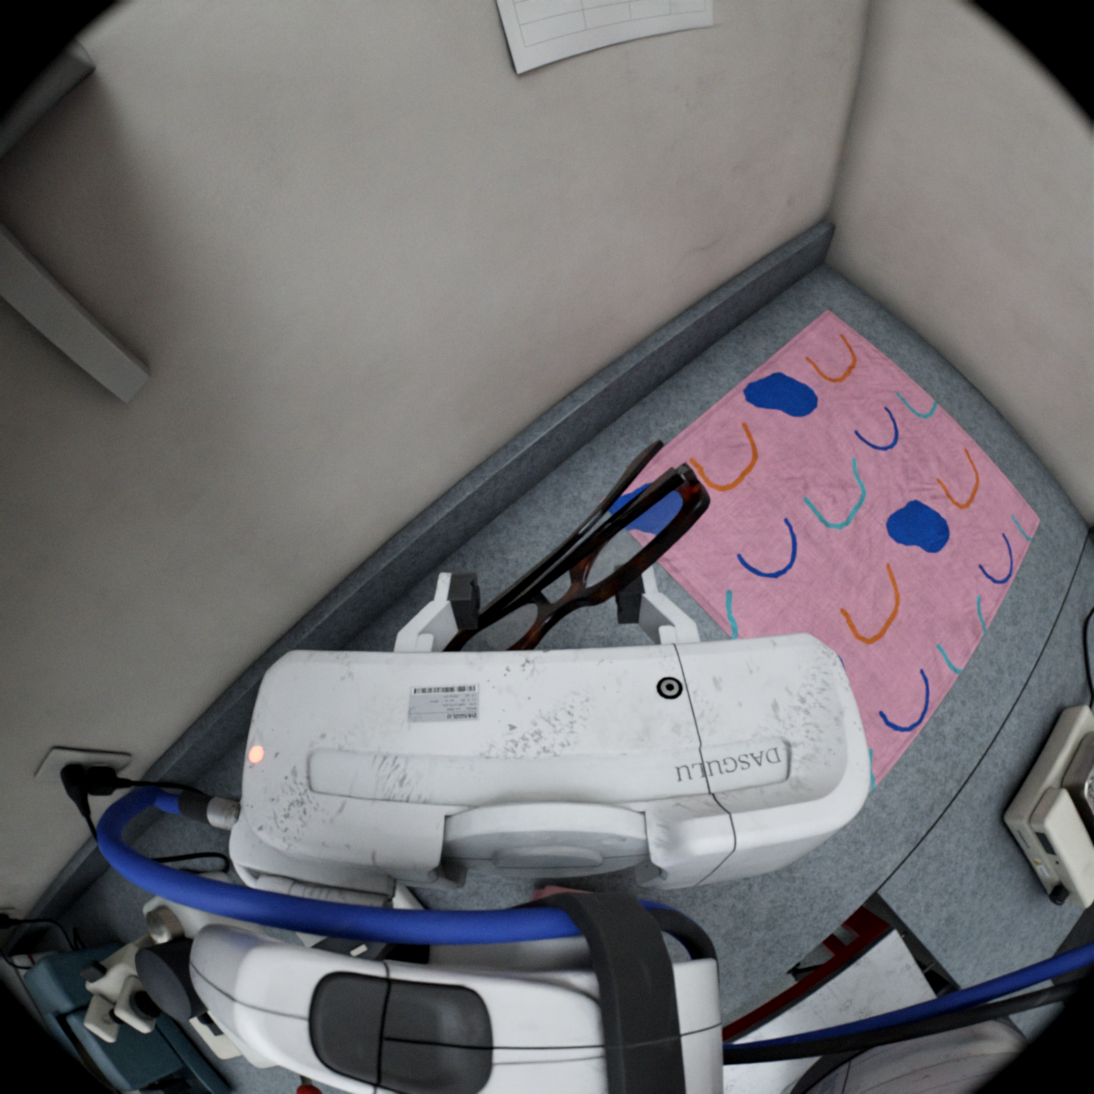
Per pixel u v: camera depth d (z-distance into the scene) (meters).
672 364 0.575
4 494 0.164
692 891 0.415
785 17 0.224
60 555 0.221
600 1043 0.060
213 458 0.278
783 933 0.380
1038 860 0.297
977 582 0.460
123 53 0.068
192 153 0.136
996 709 0.409
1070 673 0.392
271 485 0.334
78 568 0.238
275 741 0.139
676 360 0.573
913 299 0.544
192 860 0.479
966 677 0.430
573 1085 0.052
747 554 0.517
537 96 0.223
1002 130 0.229
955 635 0.447
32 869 0.343
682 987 0.075
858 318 0.598
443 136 0.216
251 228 0.190
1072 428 0.403
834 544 0.505
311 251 0.226
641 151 0.306
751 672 0.151
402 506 0.469
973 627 0.445
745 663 0.154
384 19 0.134
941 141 0.316
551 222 0.320
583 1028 0.062
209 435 0.264
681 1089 0.054
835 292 0.617
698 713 0.143
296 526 0.384
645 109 0.271
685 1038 0.066
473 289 0.328
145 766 0.439
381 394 0.348
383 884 0.119
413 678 0.157
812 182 0.474
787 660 0.153
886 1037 0.060
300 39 0.121
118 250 0.144
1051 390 0.409
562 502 0.566
